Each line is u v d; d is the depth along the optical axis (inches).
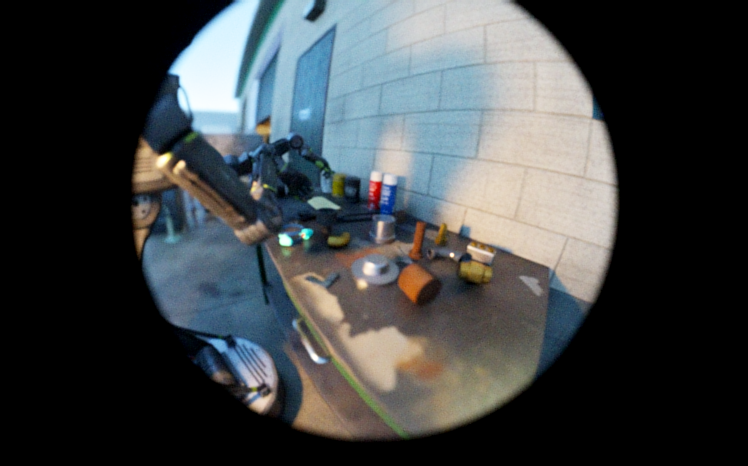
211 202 10.67
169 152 7.34
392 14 34.74
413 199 37.11
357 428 17.40
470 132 27.25
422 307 13.65
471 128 27.03
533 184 21.28
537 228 21.25
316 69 64.26
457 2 23.55
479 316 12.53
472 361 8.72
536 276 17.68
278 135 106.69
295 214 29.75
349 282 16.05
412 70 33.54
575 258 17.14
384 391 7.13
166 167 7.68
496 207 25.48
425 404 6.38
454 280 17.38
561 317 17.75
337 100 54.35
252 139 92.53
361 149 47.78
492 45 21.78
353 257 20.32
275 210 14.88
